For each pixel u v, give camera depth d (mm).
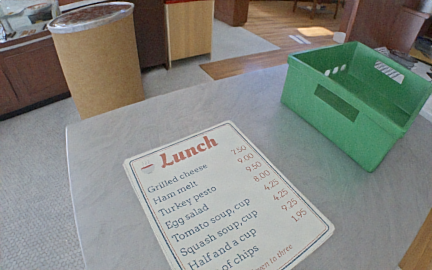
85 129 418
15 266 853
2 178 1229
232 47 3019
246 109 493
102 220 283
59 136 1598
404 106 532
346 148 400
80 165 351
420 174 366
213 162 372
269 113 488
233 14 3589
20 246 929
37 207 1120
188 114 470
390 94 562
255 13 4651
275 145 416
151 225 283
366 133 351
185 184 336
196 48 2478
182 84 2234
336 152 409
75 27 999
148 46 2141
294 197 327
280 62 2761
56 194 1213
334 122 407
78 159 361
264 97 533
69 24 1033
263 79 597
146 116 458
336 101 536
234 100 516
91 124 431
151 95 2070
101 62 1204
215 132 425
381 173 370
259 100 522
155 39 2134
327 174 369
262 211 308
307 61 493
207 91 538
